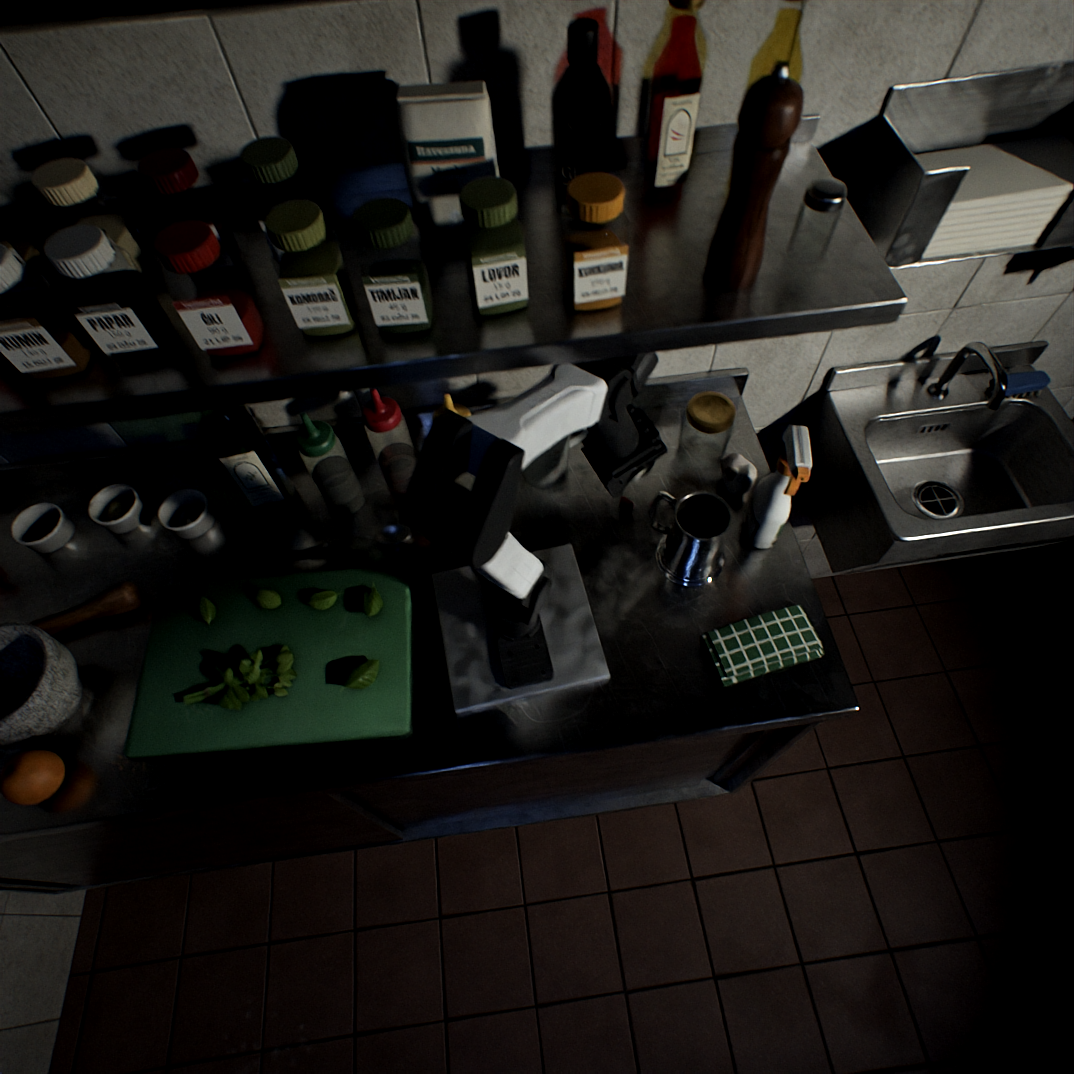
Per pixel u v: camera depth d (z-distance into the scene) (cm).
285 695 95.9
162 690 97.0
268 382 67.1
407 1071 145.7
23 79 68.6
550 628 99.4
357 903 162.5
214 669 98.3
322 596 102.1
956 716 178.4
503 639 97.8
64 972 156.1
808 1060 143.7
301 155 77.7
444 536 63.5
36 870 127.1
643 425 92.2
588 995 151.2
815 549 183.6
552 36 70.7
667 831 167.4
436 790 123.0
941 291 108.6
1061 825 164.3
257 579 105.5
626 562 105.9
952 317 114.1
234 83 70.9
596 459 93.3
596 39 62.5
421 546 109.0
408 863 166.4
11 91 69.1
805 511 164.9
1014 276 108.0
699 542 94.6
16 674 96.9
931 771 171.8
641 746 94.0
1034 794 168.0
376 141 77.5
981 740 175.1
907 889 158.8
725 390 119.8
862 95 80.2
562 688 95.7
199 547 110.7
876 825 166.0
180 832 115.3
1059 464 118.7
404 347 68.2
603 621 101.1
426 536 65.8
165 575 108.3
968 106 82.6
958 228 84.3
